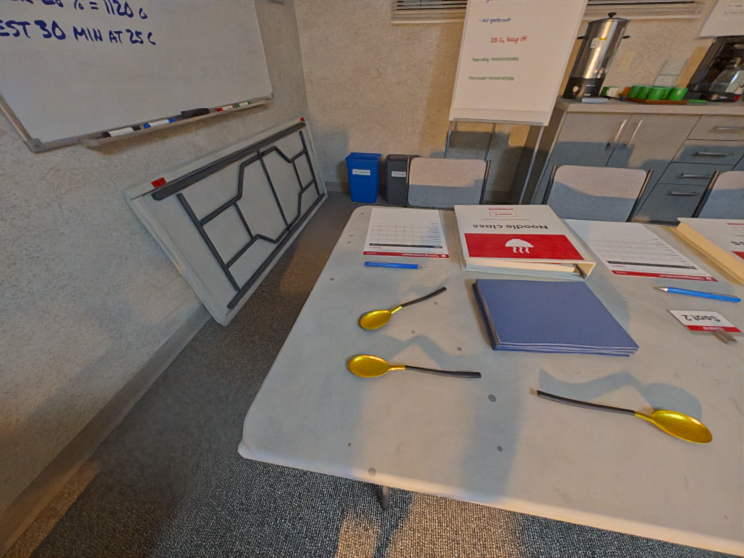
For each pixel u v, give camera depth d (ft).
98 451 3.245
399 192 8.519
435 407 1.240
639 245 2.324
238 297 4.984
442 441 1.129
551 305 1.645
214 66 4.461
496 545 2.613
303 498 2.895
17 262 2.490
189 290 4.466
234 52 4.877
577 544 2.617
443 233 2.494
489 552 2.575
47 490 2.867
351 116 8.190
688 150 5.841
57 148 2.683
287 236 6.694
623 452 1.097
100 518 2.769
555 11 5.232
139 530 2.698
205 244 4.395
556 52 5.483
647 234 2.471
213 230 4.558
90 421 3.208
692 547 2.601
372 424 1.182
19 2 2.318
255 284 5.479
